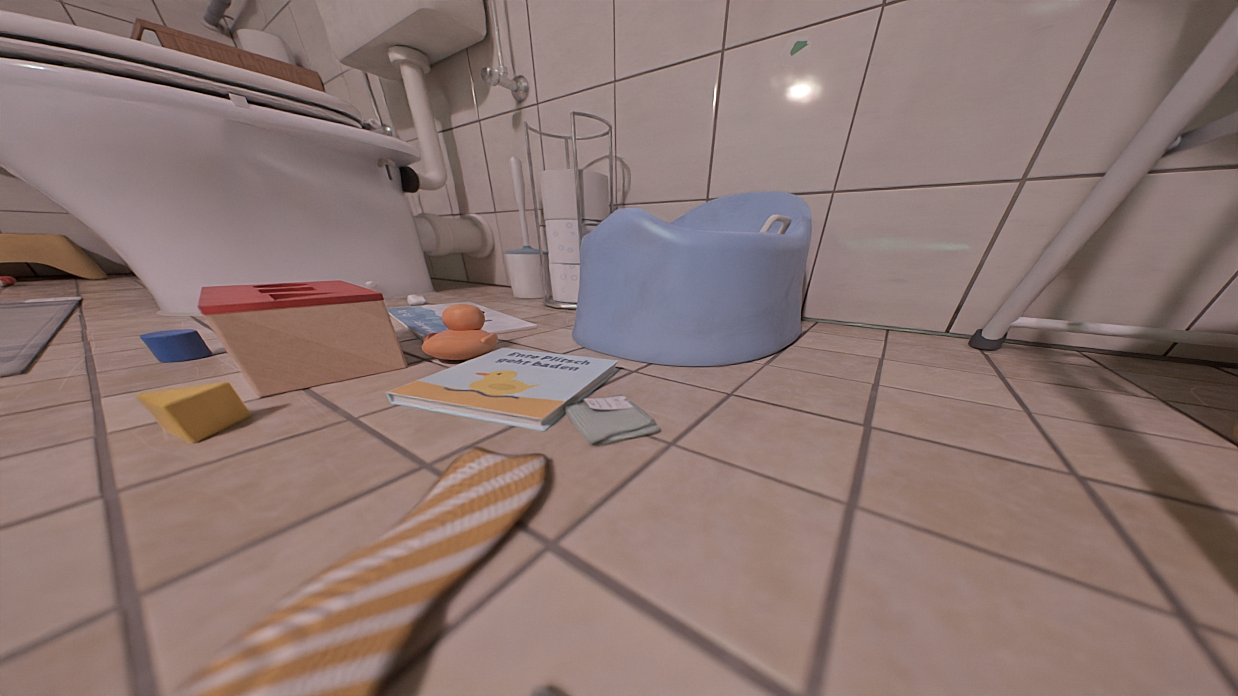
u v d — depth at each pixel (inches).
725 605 4.97
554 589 5.17
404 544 5.45
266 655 3.95
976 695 4.00
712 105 22.08
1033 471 8.06
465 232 36.84
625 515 6.61
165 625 4.63
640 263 13.72
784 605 4.98
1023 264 17.62
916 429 9.87
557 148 29.52
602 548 5.88
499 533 5.79
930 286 19.97
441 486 7.00
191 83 18.41
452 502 6.46
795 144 20.62
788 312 17.01
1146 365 15.67
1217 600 5.13
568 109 27.50
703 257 13.00
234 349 10.53
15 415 10.06
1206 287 14.97
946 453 8.73
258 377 11.13
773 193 20.16
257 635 4.22
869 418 10.58
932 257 19.39
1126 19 13.43
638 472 7.93
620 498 7.05
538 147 30.52
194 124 18.95
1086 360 16.28
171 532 6.10
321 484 7.36
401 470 7.84
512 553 5.77
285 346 11.32
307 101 22.74
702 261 13.06
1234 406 11.60
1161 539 6.21
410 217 31.26
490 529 5.81
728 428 9.81
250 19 47.03
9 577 5.26
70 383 12.31
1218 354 15.53
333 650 3.95
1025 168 16.30
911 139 17.92
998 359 16.26
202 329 19.97
